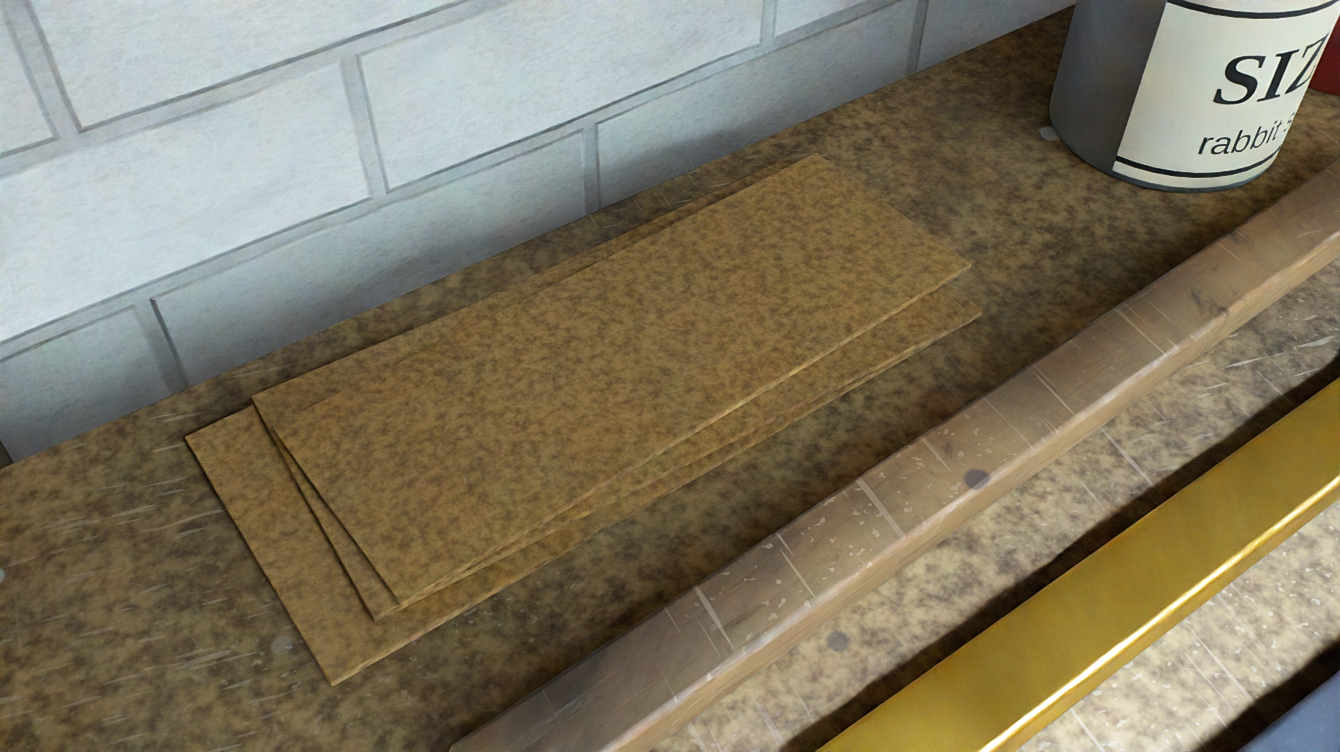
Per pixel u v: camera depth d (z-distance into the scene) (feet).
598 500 1.494
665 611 1.336
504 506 1.476
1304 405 1.539
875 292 1.726
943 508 1.430
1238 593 1.430
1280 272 1.703
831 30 2.391
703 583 1.361
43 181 1.662
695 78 2.257
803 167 1.916
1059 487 1.533
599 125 2.190
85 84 1.614
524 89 2.042
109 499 1.519
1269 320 1.732
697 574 1.446
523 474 1.509
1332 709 1.259
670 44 2.169
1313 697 1.270
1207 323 1.636
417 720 1.321
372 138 1.927
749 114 2.403
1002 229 1.862
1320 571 1.450
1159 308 1.654
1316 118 2.053
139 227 1.787
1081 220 1.877
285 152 1.852
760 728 1.315
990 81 2.124
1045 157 1.981
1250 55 1.734
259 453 1.555
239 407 1.620
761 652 1.321
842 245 1.793
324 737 1.308
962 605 1.418
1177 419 1.608
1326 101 2.086
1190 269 1.706
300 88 1.800
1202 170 1.880
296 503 1.503
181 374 1.994
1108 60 1.842
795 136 2.018
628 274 1.751
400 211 2.049
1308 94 2.099
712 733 1.312
